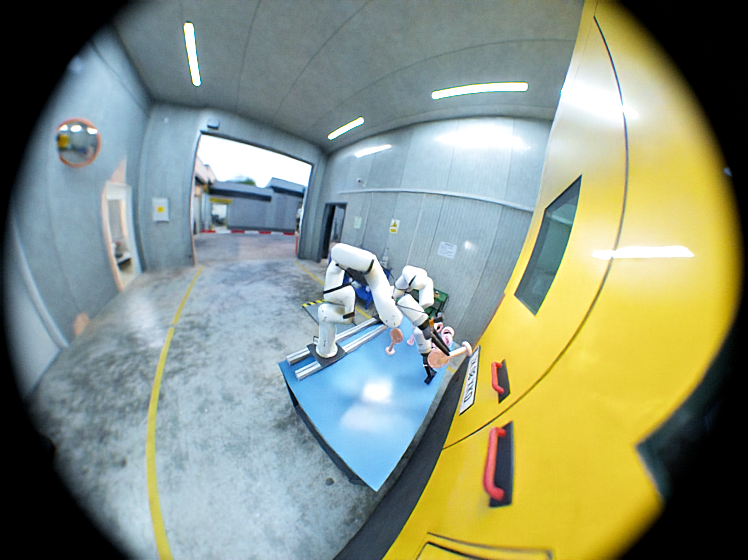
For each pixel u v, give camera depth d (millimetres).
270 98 1426
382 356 865
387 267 2905
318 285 3370
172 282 1516
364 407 525
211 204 6984
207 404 560
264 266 3629
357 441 375
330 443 348
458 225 2066
